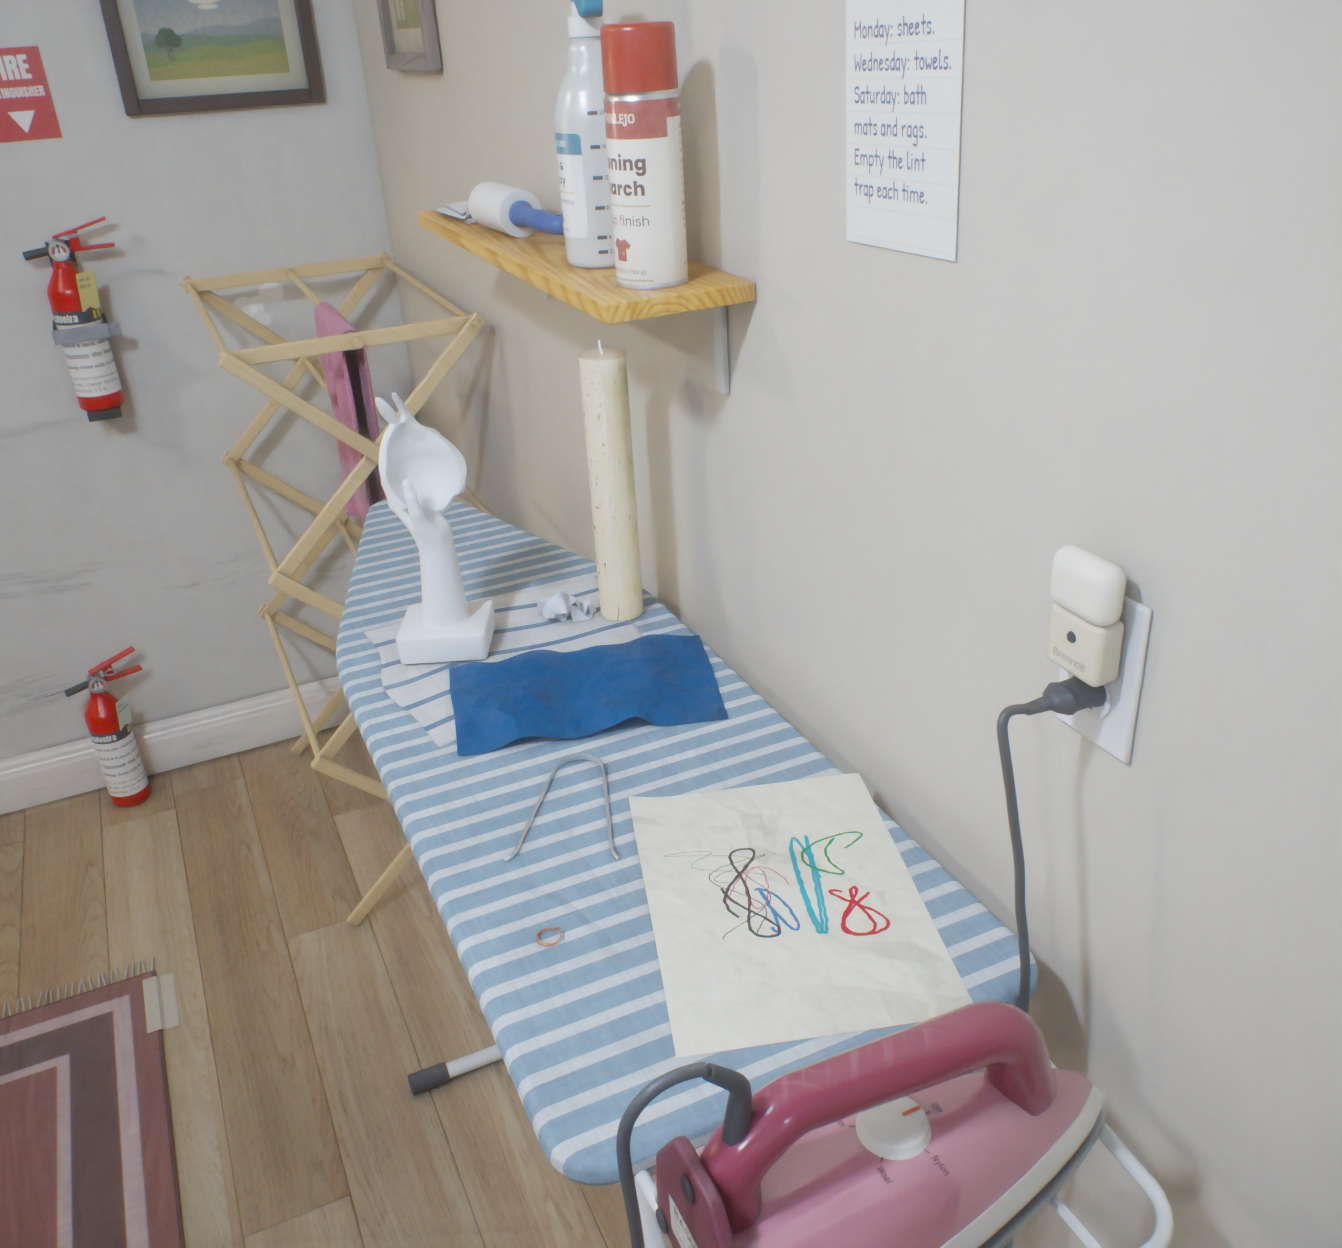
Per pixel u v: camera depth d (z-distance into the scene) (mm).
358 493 2024
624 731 1172
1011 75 741
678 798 1068
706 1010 844
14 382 2314
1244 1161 784
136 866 2444
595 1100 781
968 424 864
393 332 1841
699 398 1277
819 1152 660
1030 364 788
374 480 2069
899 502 971
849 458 1026
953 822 1014
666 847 1007
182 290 2372
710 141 1117
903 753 1063
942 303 858
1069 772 854
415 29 1912
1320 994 692
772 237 1055
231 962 2180
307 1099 1895
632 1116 575
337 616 1965
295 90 2294
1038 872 918
